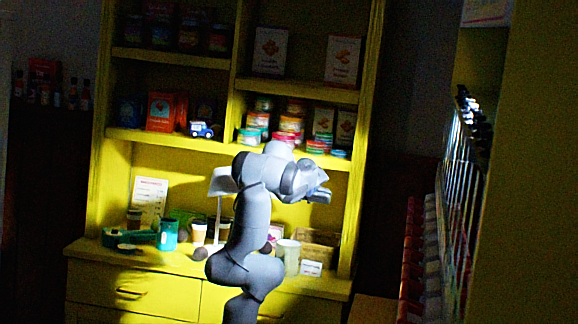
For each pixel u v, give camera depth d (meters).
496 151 1.177
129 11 3.355
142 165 3.632
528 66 1.153
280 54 3.281
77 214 3.746
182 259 3.207
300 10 3.416
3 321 3.881
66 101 3.692
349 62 3.200
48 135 3.705
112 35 3.208
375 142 3.484
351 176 3.120
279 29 3.265
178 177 3.612
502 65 2.878
